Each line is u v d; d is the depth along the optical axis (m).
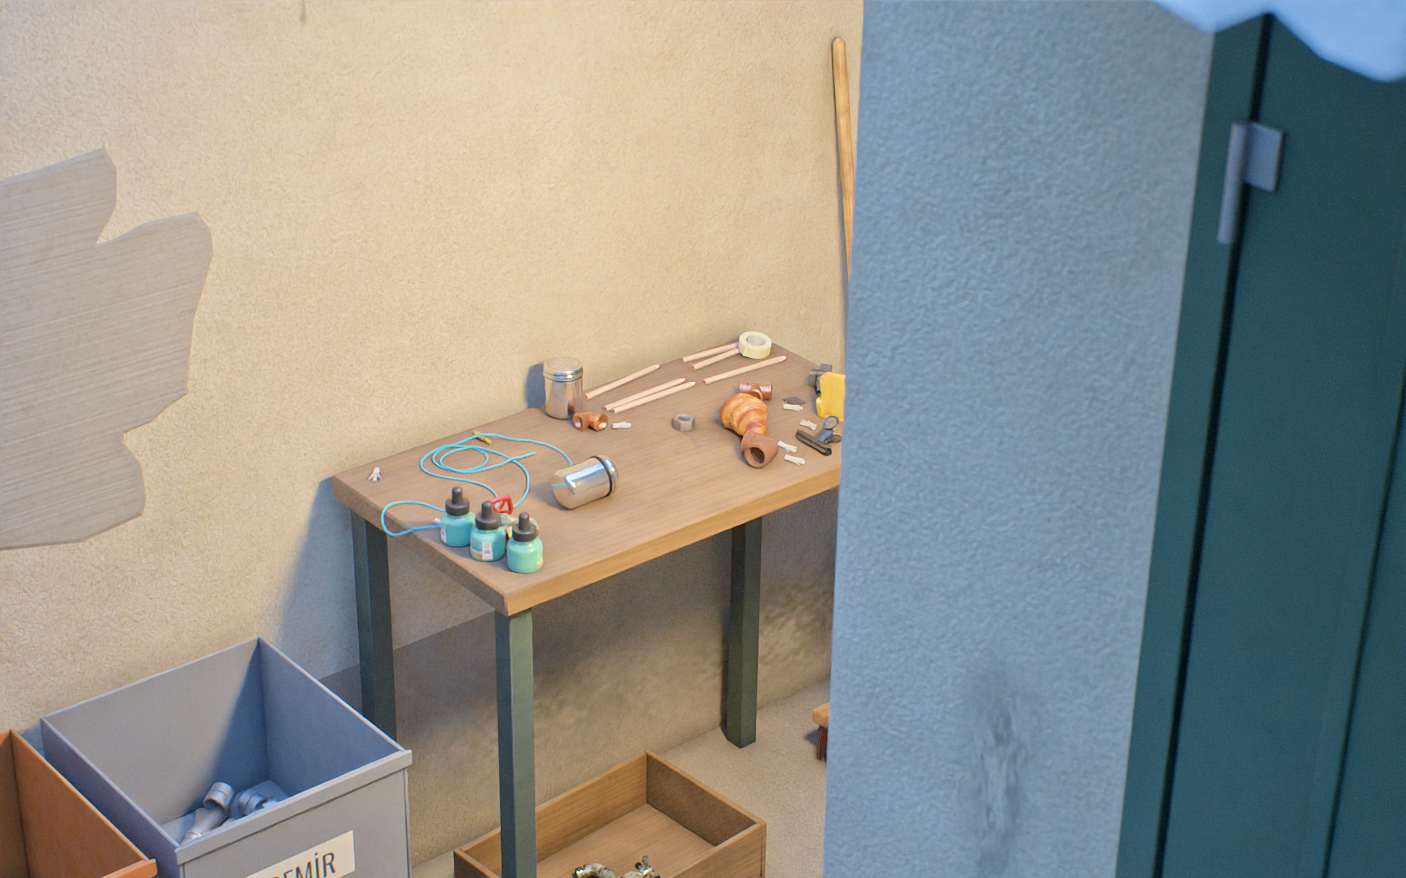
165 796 3.697
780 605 4.546
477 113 3.655
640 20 3.794
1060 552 2.257
